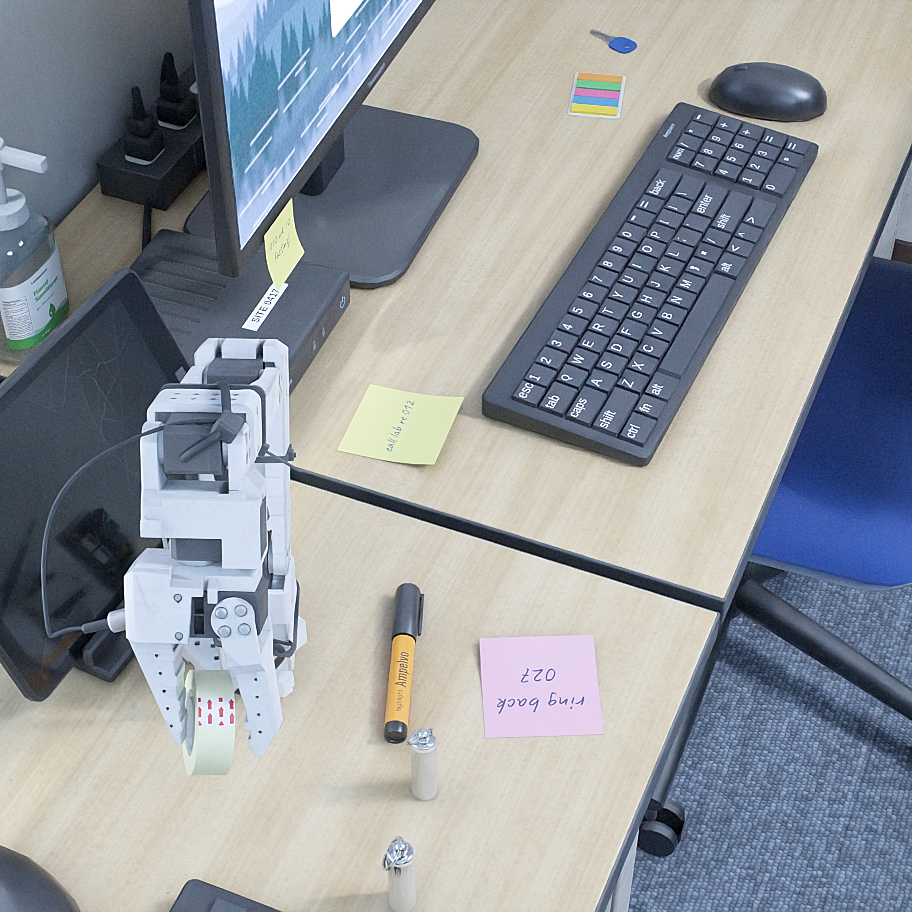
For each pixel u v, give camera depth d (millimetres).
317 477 1285
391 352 1379
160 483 868
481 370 1364
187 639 876
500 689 1142
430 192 1509
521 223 1497
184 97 1534
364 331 1397
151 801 1082
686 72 1664
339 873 1046
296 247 1339
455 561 1223
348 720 1126
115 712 1130
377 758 1105
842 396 1741
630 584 1225
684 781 1977
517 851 1056
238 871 1047
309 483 1294
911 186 2452
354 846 1059
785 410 1331
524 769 1099
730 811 1949
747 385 1351
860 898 1871
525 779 1093
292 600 1071
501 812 1076
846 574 1625
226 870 1047
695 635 1175
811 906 1864
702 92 1639
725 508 1258
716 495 1268
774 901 1868
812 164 1551
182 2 1654
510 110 1619
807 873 1892
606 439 1288
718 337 1391
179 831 1067
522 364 1338
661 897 1872
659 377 1331
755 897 1872
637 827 1090
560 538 1238
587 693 1140
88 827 1069
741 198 1490
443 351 1380
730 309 1400
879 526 1632
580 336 1363
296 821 1072
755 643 2118
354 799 1083
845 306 1420
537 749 1109
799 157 1536
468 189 1532
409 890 1011
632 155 1568
